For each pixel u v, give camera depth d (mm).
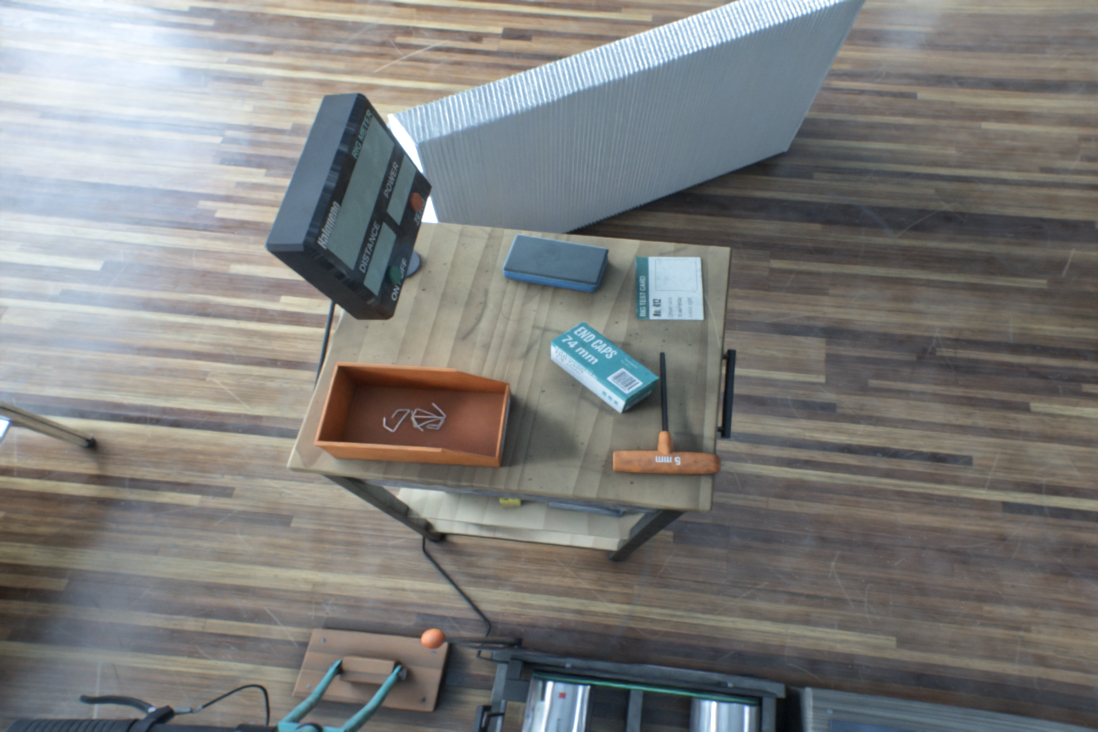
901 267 1927
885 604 1553
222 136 2129
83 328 1851
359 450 729
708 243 1965
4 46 2274
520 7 2365
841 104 2180
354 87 2215
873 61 2255
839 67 2245
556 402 807
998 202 2018
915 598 1559
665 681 1334
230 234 1979
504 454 780
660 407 804
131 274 1922
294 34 2311
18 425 1518
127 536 1621
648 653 1511
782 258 1942
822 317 1862
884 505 1646
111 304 1882
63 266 1932
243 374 1794
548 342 840
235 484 1671
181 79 2226
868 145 2111
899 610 1548
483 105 1462
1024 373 1790
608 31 2318
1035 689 1485
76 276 1919
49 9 2345
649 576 1577
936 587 1569
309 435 790
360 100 644
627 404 774
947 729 1299
